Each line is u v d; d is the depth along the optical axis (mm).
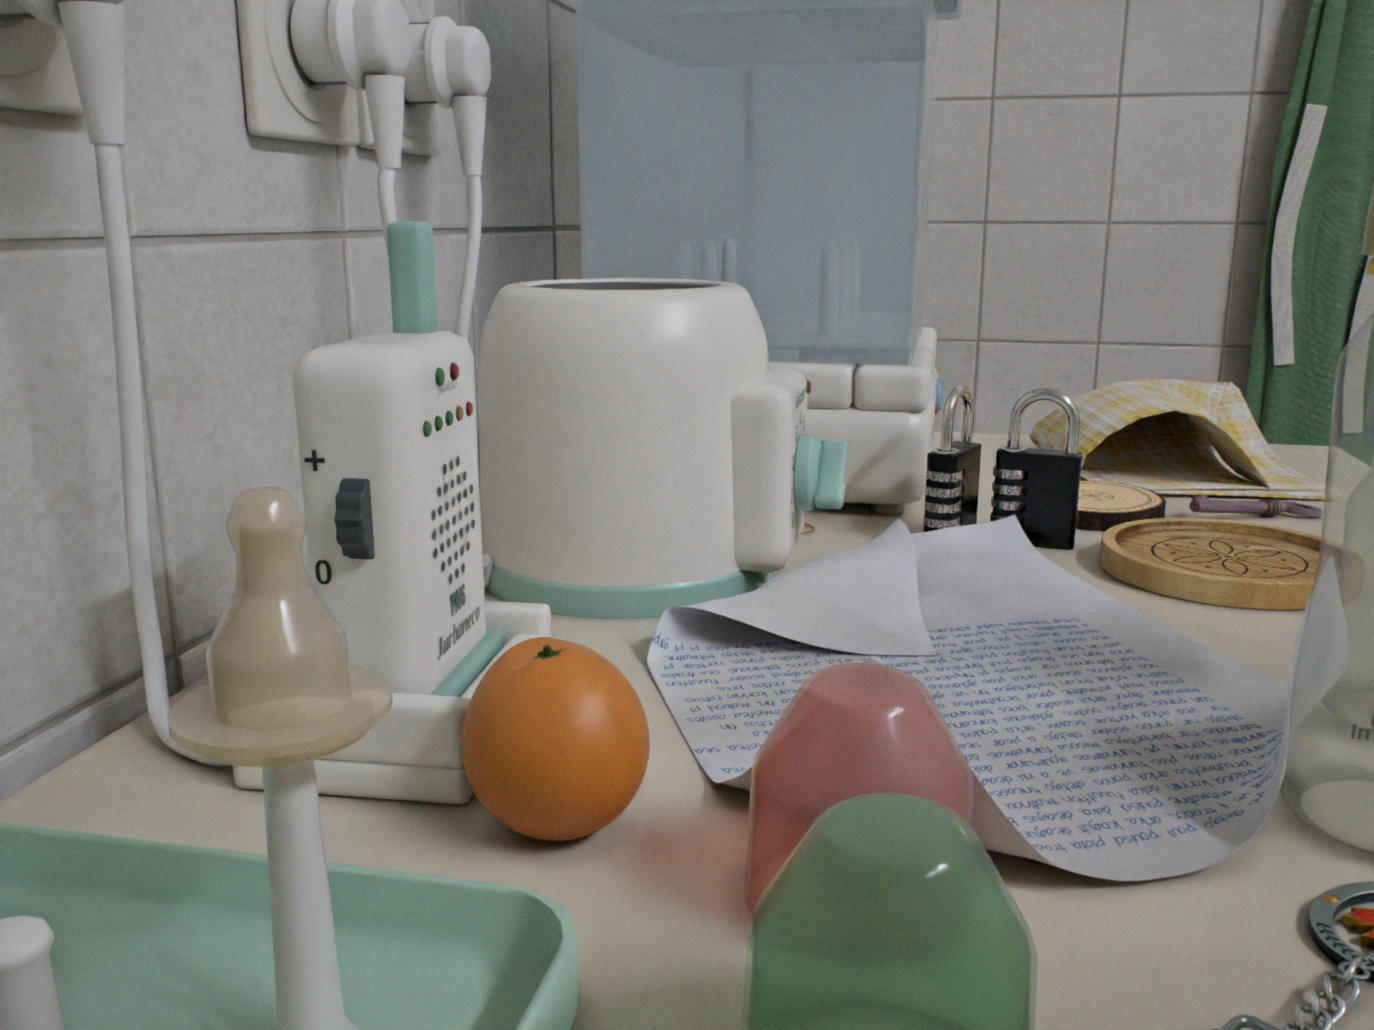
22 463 363
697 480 479
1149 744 367
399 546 327
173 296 429
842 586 482
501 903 250
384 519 324
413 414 323
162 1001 241
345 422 319
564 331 464
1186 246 1472
